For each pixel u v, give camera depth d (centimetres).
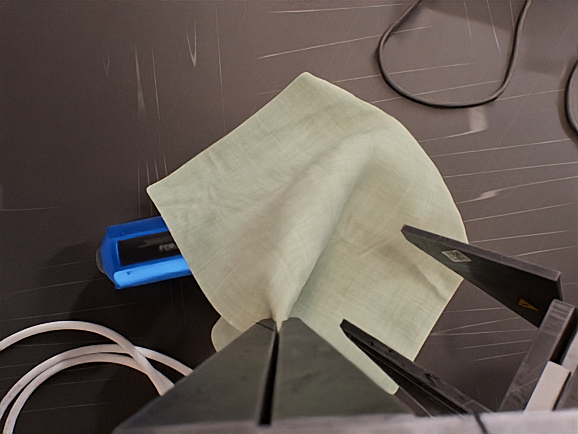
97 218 26.6
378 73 27.1
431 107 26.9
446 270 25.9
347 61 27.1
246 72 27.1
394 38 27.2
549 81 26.9
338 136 25.9
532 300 16.8
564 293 26.1
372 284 26.1
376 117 25.5
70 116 27.1
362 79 27.0
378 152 21.2
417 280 26.1
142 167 26.8
